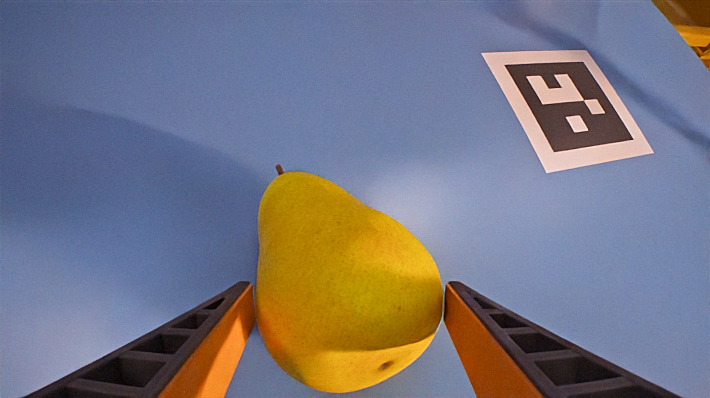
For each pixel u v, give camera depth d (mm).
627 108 265
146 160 203
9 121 205
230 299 121
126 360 78
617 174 234
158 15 258
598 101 263
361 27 268
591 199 223
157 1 265
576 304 191
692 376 177
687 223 224
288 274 123
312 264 121
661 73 295
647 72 292
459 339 123
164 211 191
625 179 233
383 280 119
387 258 122
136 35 246
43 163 195
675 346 184
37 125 206
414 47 264
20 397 140
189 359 82
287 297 120
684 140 260
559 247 206
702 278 206
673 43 323
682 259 211
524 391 74
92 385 65
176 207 193
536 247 204
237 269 182
